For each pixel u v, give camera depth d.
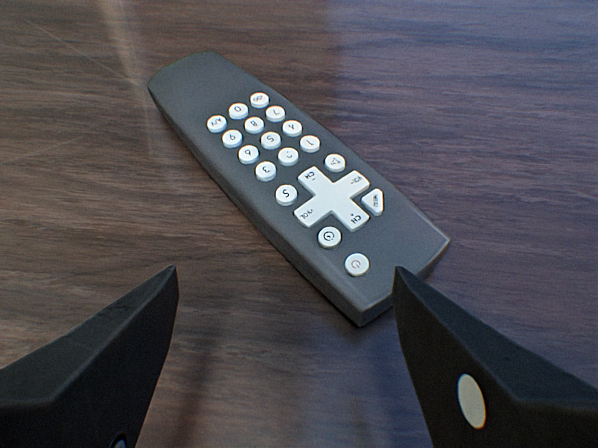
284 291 0.193
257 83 0.234
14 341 0.181
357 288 0.171
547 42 0.288
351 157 0.205
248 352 0.179
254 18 0.304
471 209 0.216
